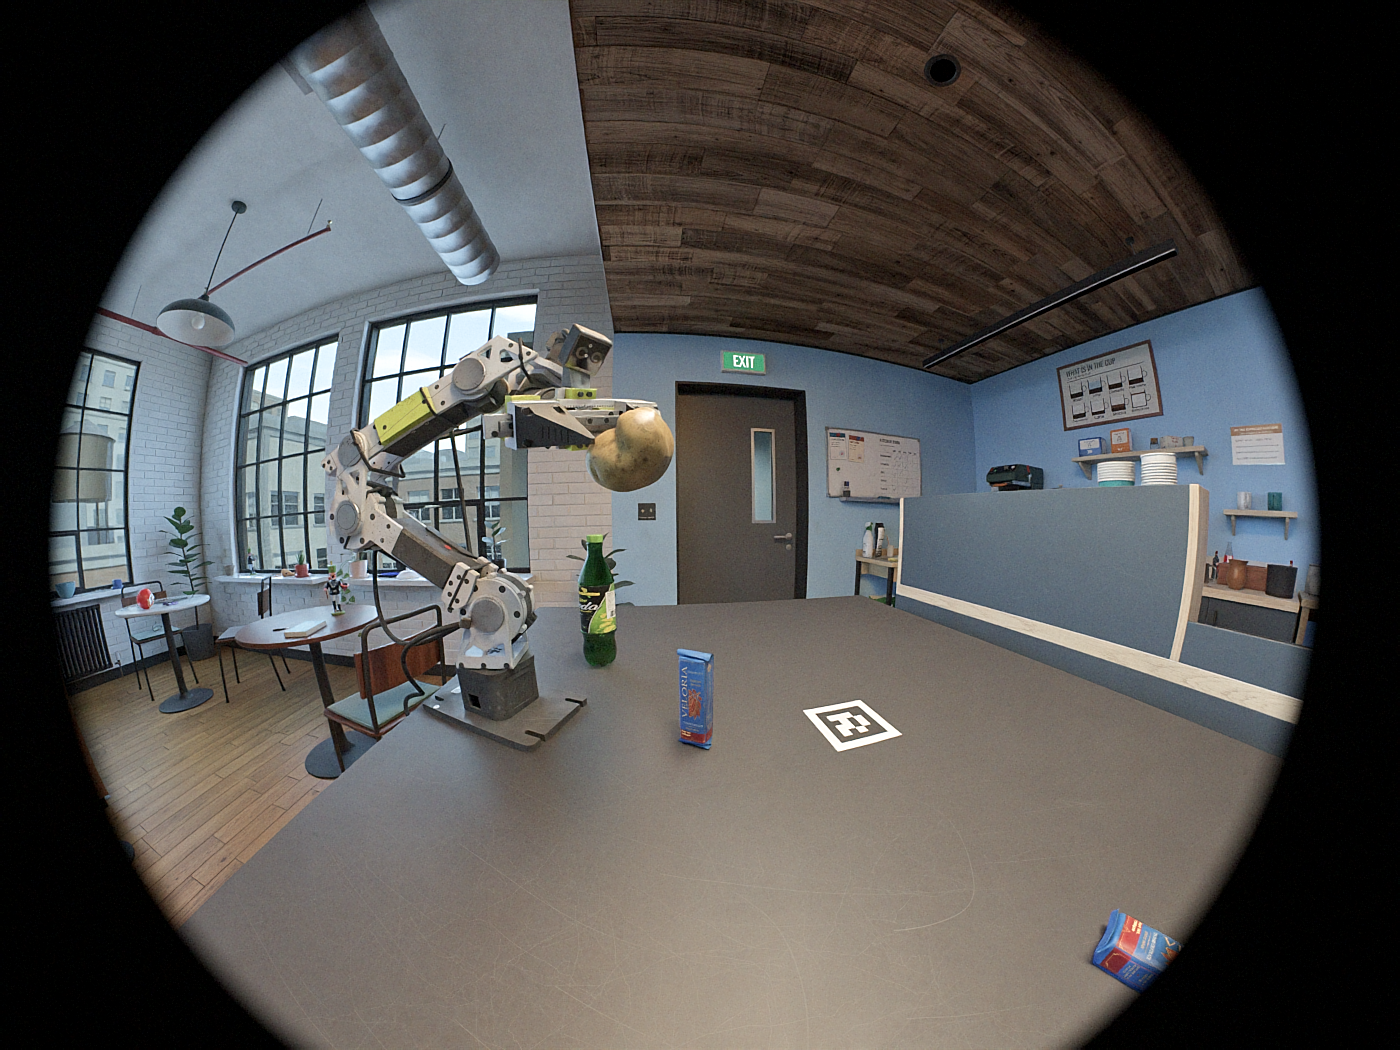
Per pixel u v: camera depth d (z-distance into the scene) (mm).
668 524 2305
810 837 216
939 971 90
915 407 2445
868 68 395
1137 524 365
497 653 393
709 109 620
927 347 2042
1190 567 259
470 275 1451
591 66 446
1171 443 859
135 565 980
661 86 534
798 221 1116
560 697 433
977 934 102
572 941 133
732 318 1996
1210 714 184
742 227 1184
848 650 607
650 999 101
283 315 1633
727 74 491
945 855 169
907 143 618
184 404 1349
